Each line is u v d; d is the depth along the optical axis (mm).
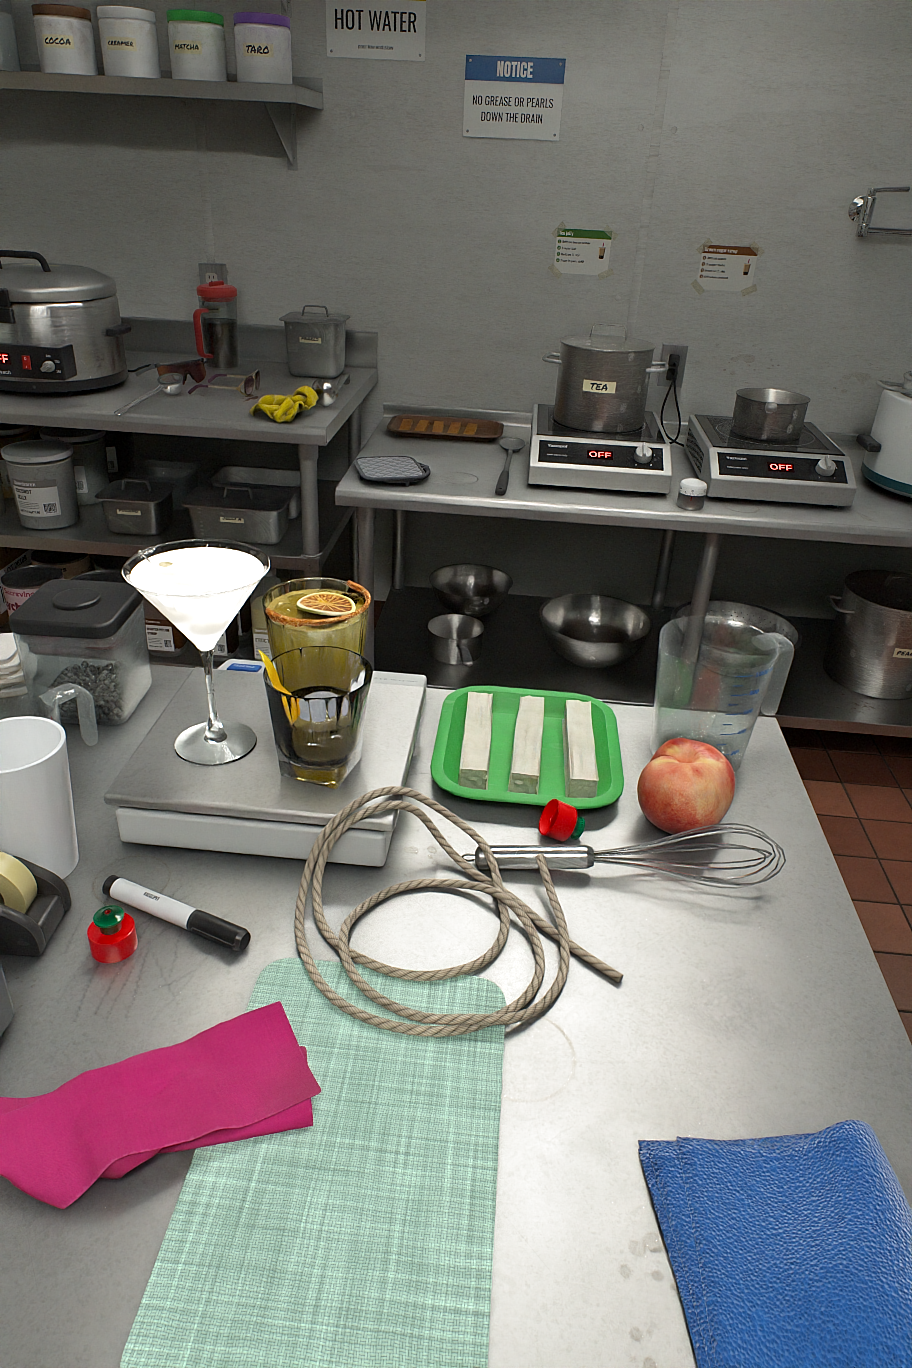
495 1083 600
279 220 2521
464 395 2712
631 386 2199
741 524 2068
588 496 2150
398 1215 522
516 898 747
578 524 2879
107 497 2279
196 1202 524
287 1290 485
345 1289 487
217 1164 544
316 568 2268
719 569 2910
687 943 722
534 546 2929
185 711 876
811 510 2134
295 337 2446
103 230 2575
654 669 2544
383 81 2336
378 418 2769
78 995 651
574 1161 559
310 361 2477
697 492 2070
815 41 2214
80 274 2141
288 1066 601
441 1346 465
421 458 2363
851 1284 481
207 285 2476
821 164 2339
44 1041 616
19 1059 603
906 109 2265
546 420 2328
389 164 2428
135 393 2254
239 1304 478
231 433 2070
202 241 2566
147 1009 643
